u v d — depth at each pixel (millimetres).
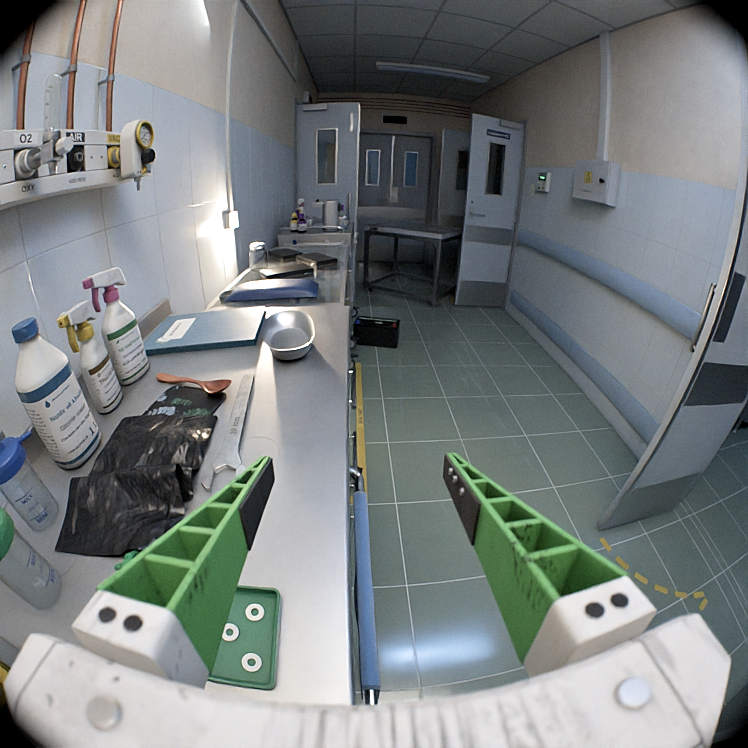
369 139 4189
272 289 1064
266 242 2002
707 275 1071
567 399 2160
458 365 2498
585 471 1584
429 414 1990
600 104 1451
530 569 64
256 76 1274
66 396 340
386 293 3866
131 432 437
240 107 1184
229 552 82
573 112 1804
